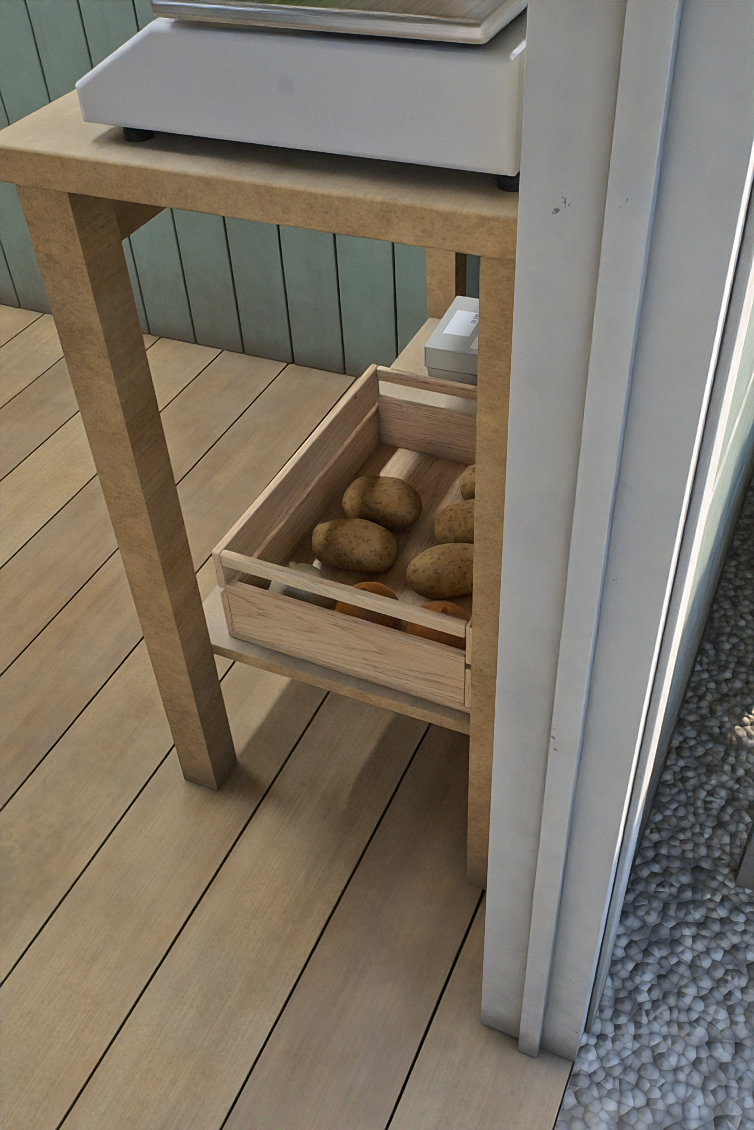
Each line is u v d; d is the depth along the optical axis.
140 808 1.300
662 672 0.697
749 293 0.530
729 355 0.533
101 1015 1.109
